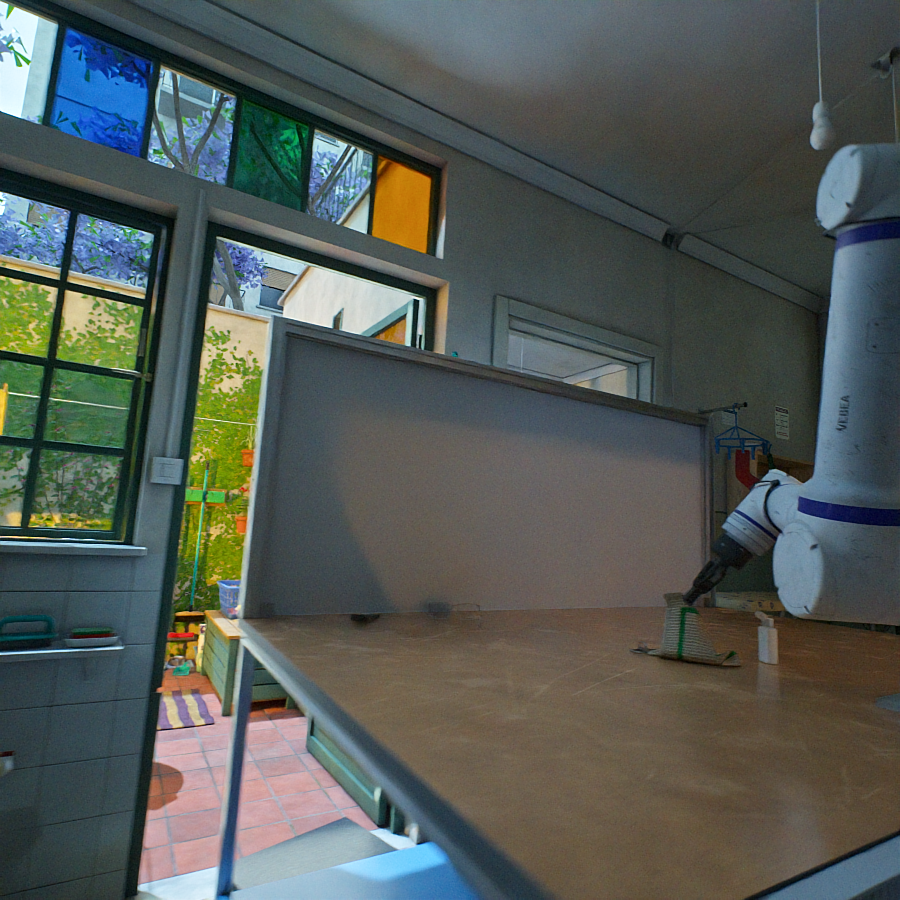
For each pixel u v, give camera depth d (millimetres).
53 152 1641
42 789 1494
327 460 1612
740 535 1185
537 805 515
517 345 5004
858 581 854
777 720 814
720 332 3235
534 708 807
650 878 412
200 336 1894
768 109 2171
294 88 2041
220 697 3560
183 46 1863
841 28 1821
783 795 565
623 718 784
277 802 2260
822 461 912
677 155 2455
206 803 2220
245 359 4935
